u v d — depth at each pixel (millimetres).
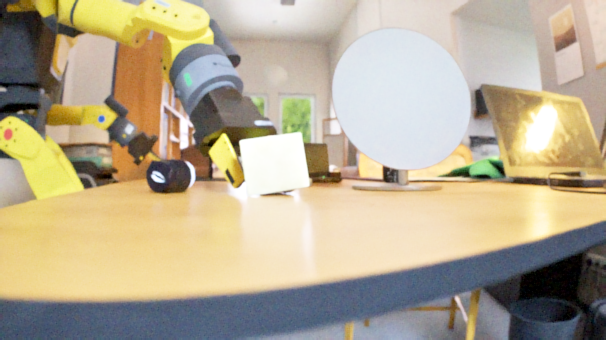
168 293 76
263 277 93
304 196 390
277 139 400
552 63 1968
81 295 68
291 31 8140
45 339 61
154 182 406
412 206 276
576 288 1639
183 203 296
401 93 493
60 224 160
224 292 80
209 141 450
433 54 500
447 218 203
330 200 338
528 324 947
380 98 491
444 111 495
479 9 3719
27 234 127
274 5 6683
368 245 133
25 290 65
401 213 232
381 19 5266
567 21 1689
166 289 79
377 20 5442
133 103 2221
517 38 4170
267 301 83
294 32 8207
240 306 81
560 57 1846
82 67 2142
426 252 118
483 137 3481
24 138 728
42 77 754
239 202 313
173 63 491
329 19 7395
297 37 8551
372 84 492
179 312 75
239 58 553
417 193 435
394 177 687
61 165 788
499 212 223
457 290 109
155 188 406
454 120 495
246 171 392
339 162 6690
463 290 111
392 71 495
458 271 109
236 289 82
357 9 6455
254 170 393
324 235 155
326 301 90
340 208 267
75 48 2112
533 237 132
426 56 499
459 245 127
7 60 682
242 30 8002
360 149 485
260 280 90
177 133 2978
